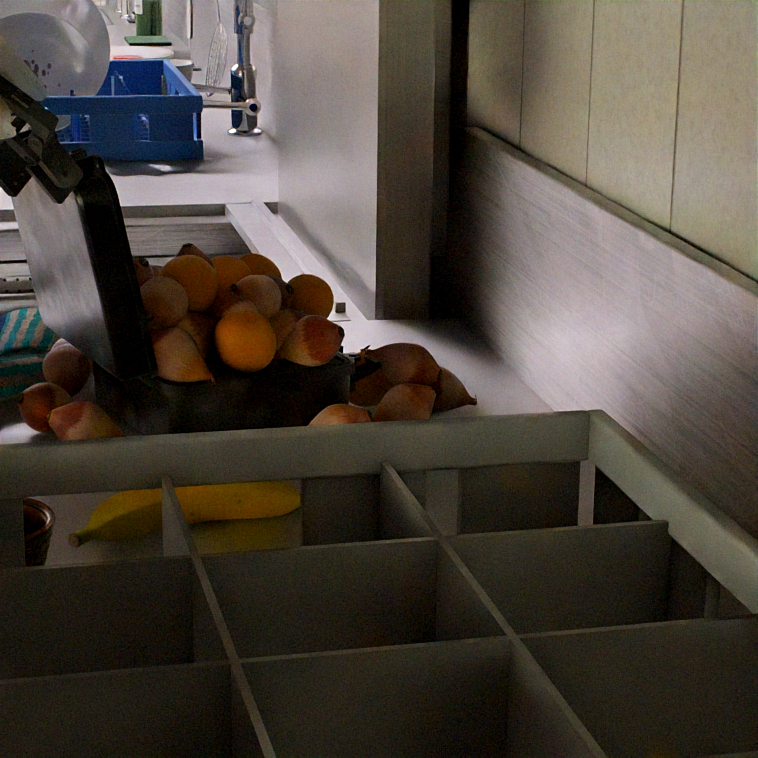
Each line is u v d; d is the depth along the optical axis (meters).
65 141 2.976
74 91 3.040
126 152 2.851
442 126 1.984
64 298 1.490
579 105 1.579
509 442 1.022
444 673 0.780
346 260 2.071
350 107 2.007
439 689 0.782
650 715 0.810
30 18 3.037
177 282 1.455
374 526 1.020
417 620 0.904
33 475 0.962
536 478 1.035
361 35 1.932
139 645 0.873
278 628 0.888
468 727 0.790
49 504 1.368
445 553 0.882
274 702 0.765
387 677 0.774
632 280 1.406
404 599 0.900
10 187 1.373
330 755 0.778
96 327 1.430
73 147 2.831
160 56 4.010
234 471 0.988
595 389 1.505
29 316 1.752
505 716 0.793
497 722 0.793
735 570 0.845
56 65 3.043
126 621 0.868
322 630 0.894
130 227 2.450
